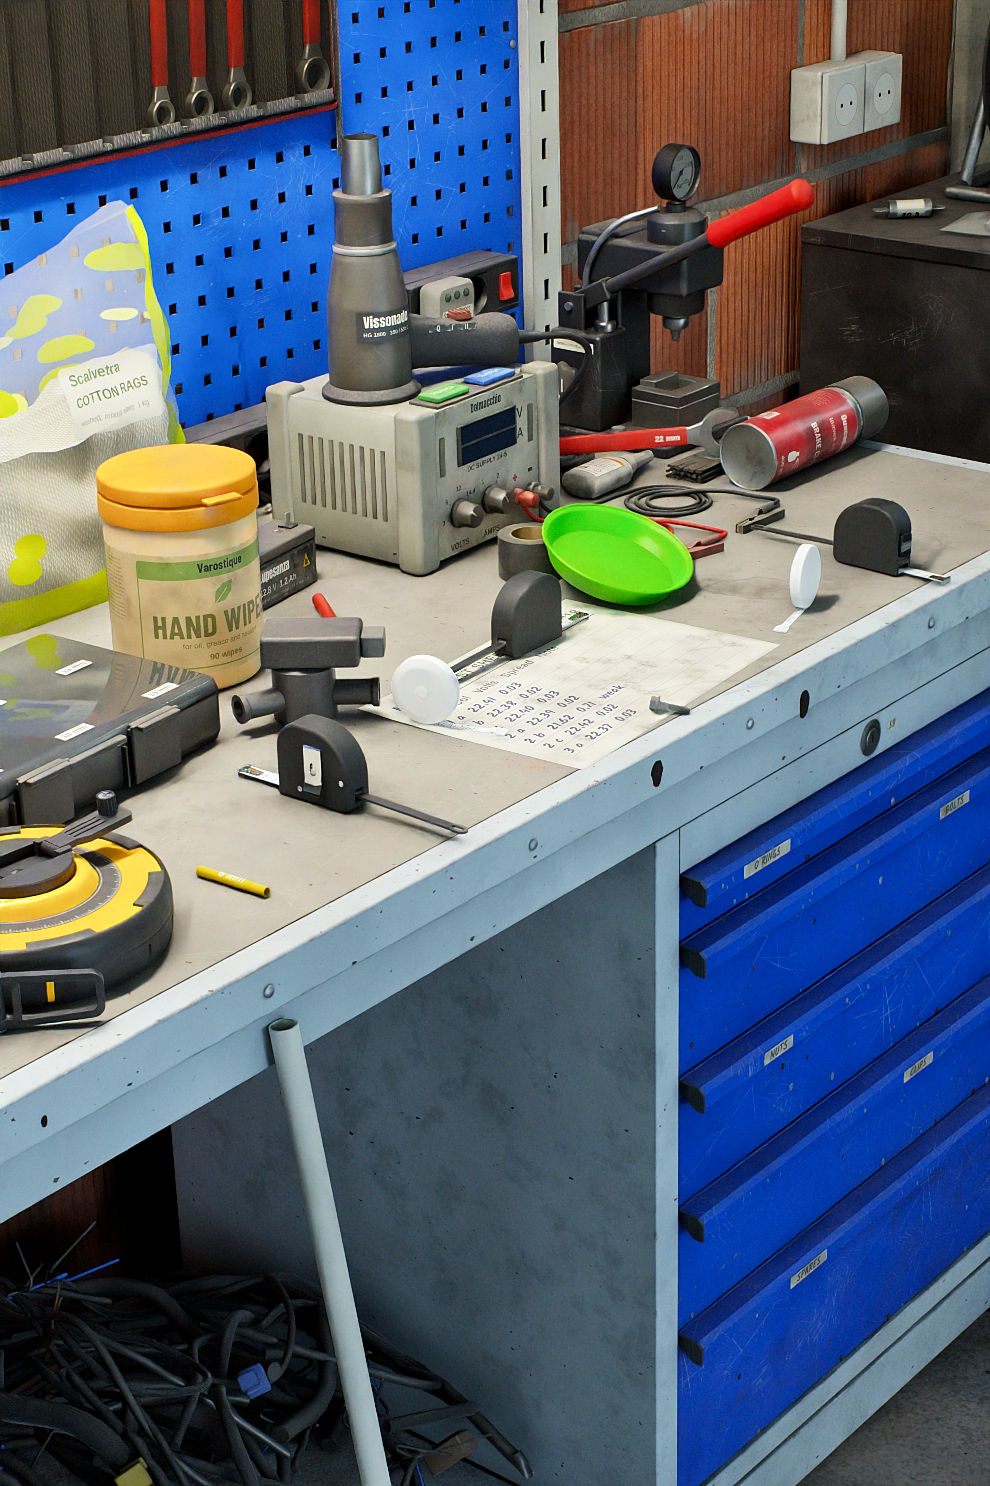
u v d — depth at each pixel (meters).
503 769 2.030
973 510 2.552
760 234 3.332
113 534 2.147
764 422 2.606
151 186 2.468
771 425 2.605
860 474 2.660
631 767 2.035
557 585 2.252
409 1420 2.370
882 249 3.282
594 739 2.077
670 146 2.681
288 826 1.947
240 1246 2.649
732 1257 2.389
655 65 3.086
